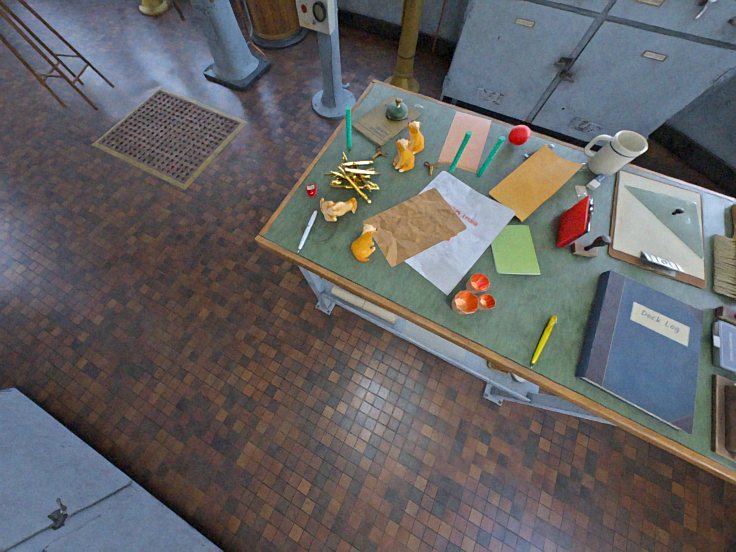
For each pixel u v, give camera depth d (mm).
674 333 532
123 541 872
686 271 601
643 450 1197
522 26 1465
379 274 611
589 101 1605
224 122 1992
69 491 927
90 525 865
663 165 1812
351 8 2339
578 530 1095
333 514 1122
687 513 1112
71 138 1959
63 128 1999
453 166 696
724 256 609
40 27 2507
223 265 1561
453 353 1081
